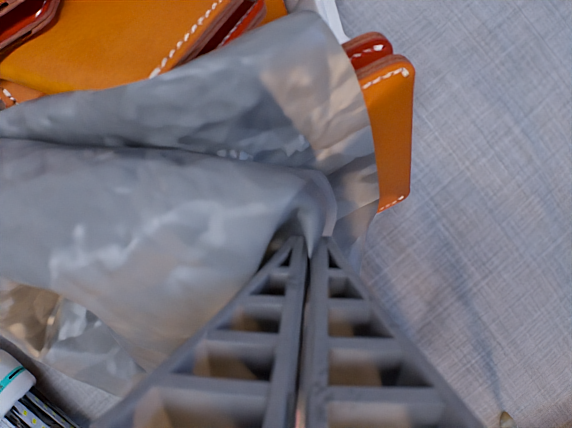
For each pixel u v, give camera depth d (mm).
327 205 116
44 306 141
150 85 99
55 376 248
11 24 140
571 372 239
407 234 233
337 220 191
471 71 223
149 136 114
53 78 127
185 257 97
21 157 104
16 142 111
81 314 155
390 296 237
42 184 97
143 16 127
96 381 151
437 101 225
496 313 236
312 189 105
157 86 99
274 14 186
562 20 218
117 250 94
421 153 228
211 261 99
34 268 94
